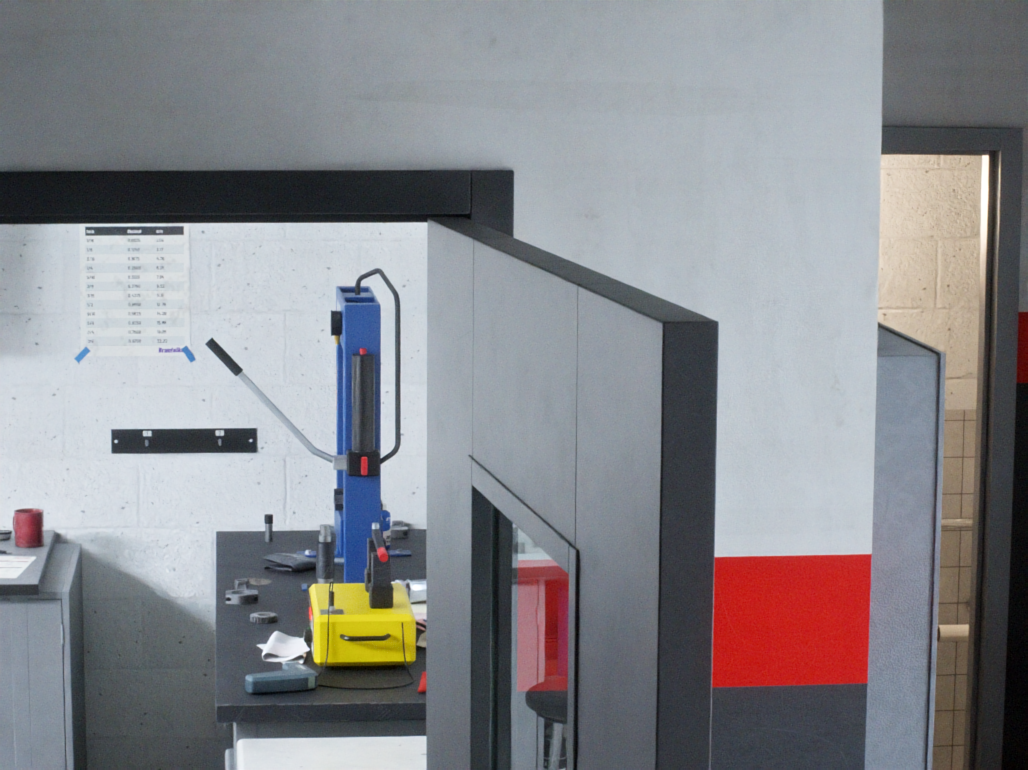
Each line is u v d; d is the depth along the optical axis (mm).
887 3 5916
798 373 3231
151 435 7580
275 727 5728
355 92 3131
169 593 7649
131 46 3096
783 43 3178
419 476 7684
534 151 3162
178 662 7677
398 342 6739
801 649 3275
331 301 7593
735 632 3263
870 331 3234
